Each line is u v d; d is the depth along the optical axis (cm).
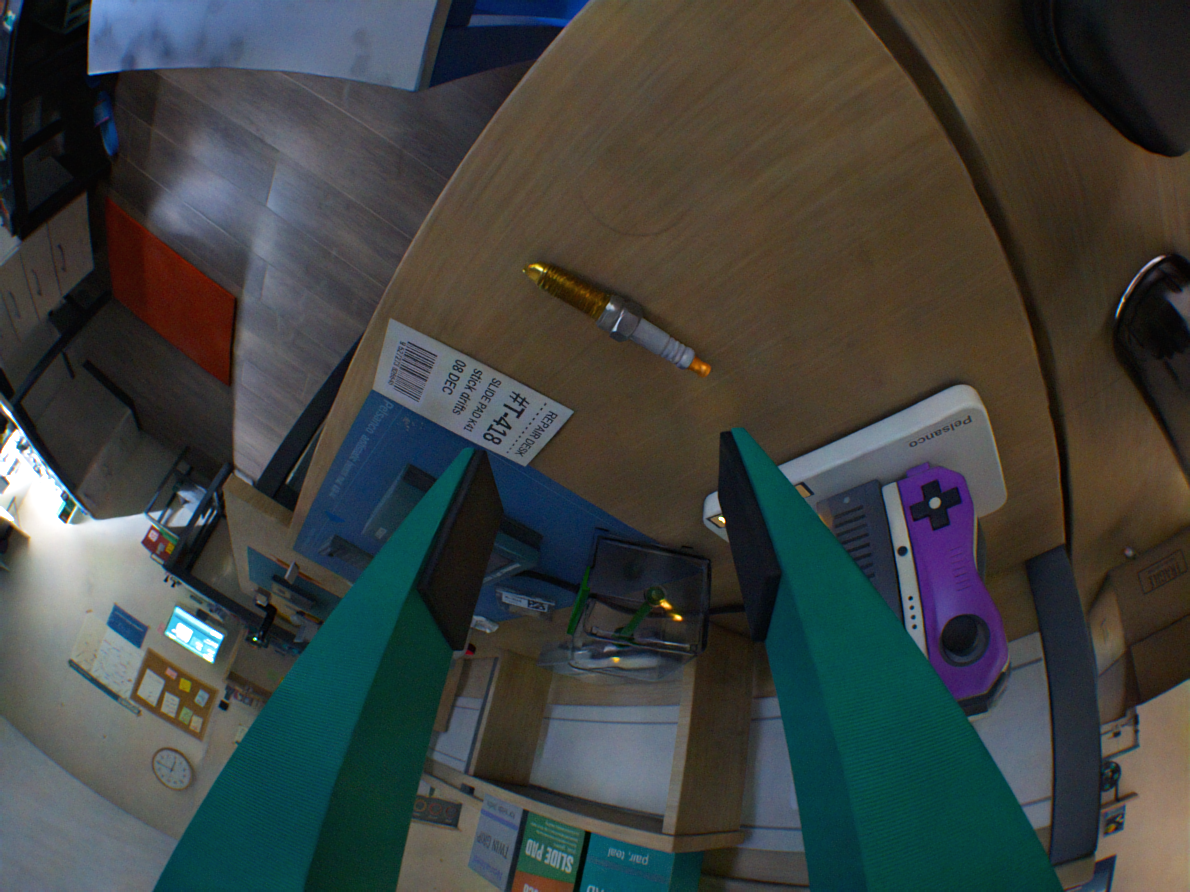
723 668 38.7
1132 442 19.3
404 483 27.1
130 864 61.3
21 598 112.3
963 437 16.5
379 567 5.5
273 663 235.6
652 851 28.8
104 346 159.7
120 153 76.2
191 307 127.3
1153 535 26.2
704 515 24.3
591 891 28.7
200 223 99.7
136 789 119.4
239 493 50.6
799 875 24.9
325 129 79.2
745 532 6.0
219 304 124.4
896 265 13.4
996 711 21.7
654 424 21.7
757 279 15.2
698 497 25.5
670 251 15.1
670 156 12.5
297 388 153.4
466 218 15.2
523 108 11.9
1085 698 16.1
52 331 116.7
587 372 20.0
